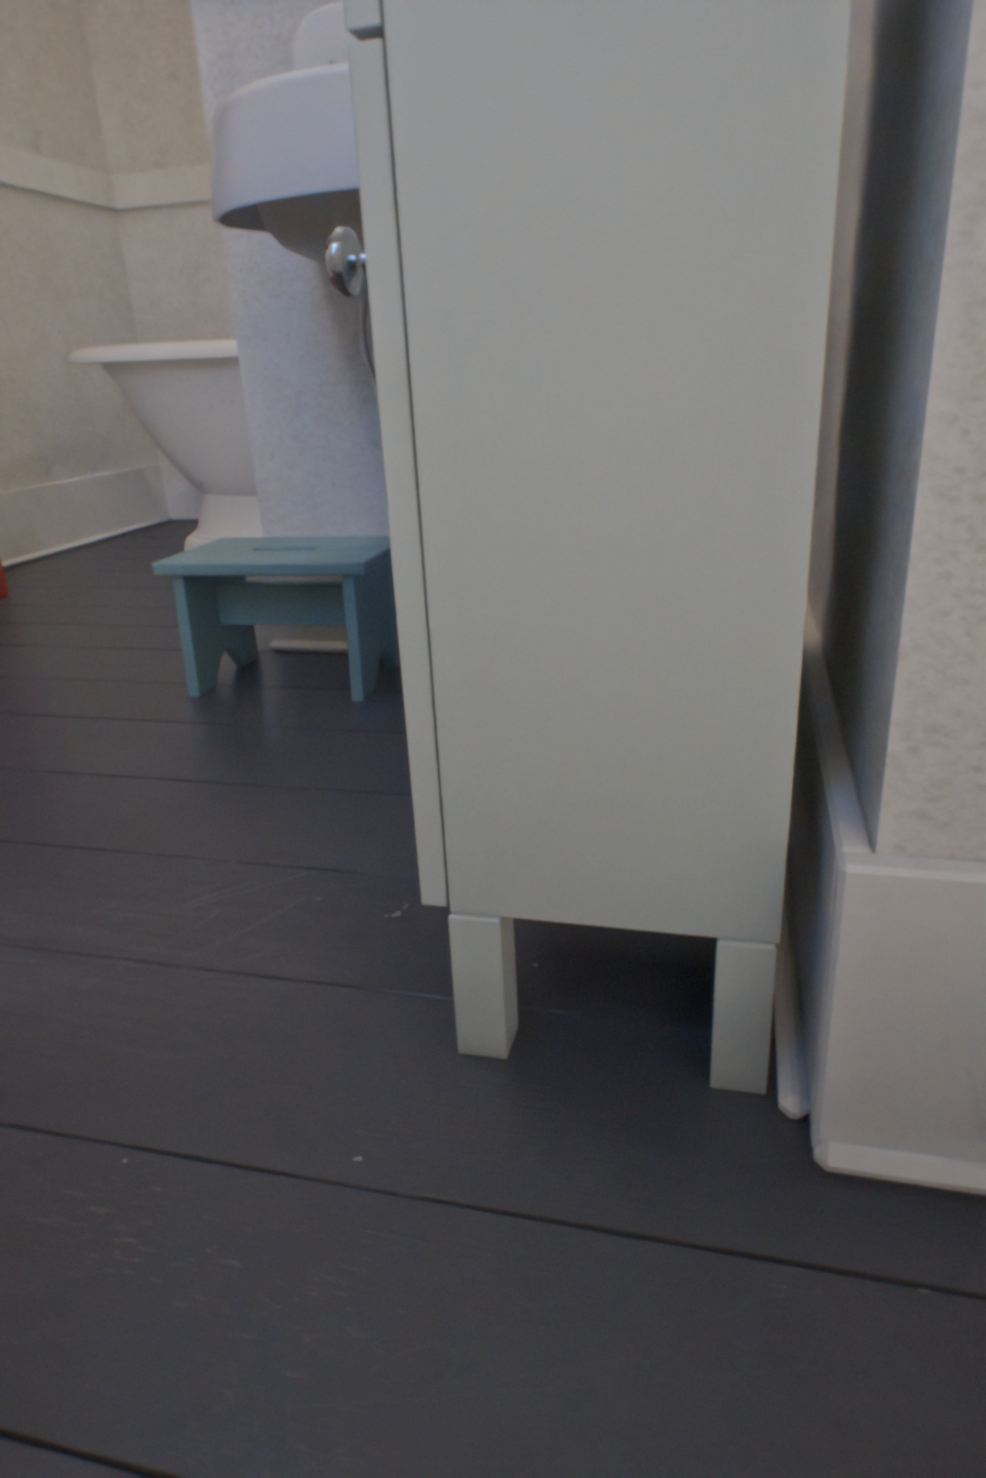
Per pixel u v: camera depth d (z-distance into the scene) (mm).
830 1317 450
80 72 2714
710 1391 420
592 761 536
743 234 423
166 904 837
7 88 2453
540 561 501
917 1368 425
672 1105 583
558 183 433
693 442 460
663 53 405
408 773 1086
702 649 497
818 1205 509
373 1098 601
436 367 477
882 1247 484
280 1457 403
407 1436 409
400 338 479
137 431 3046
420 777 570
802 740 753
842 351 775
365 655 1333
